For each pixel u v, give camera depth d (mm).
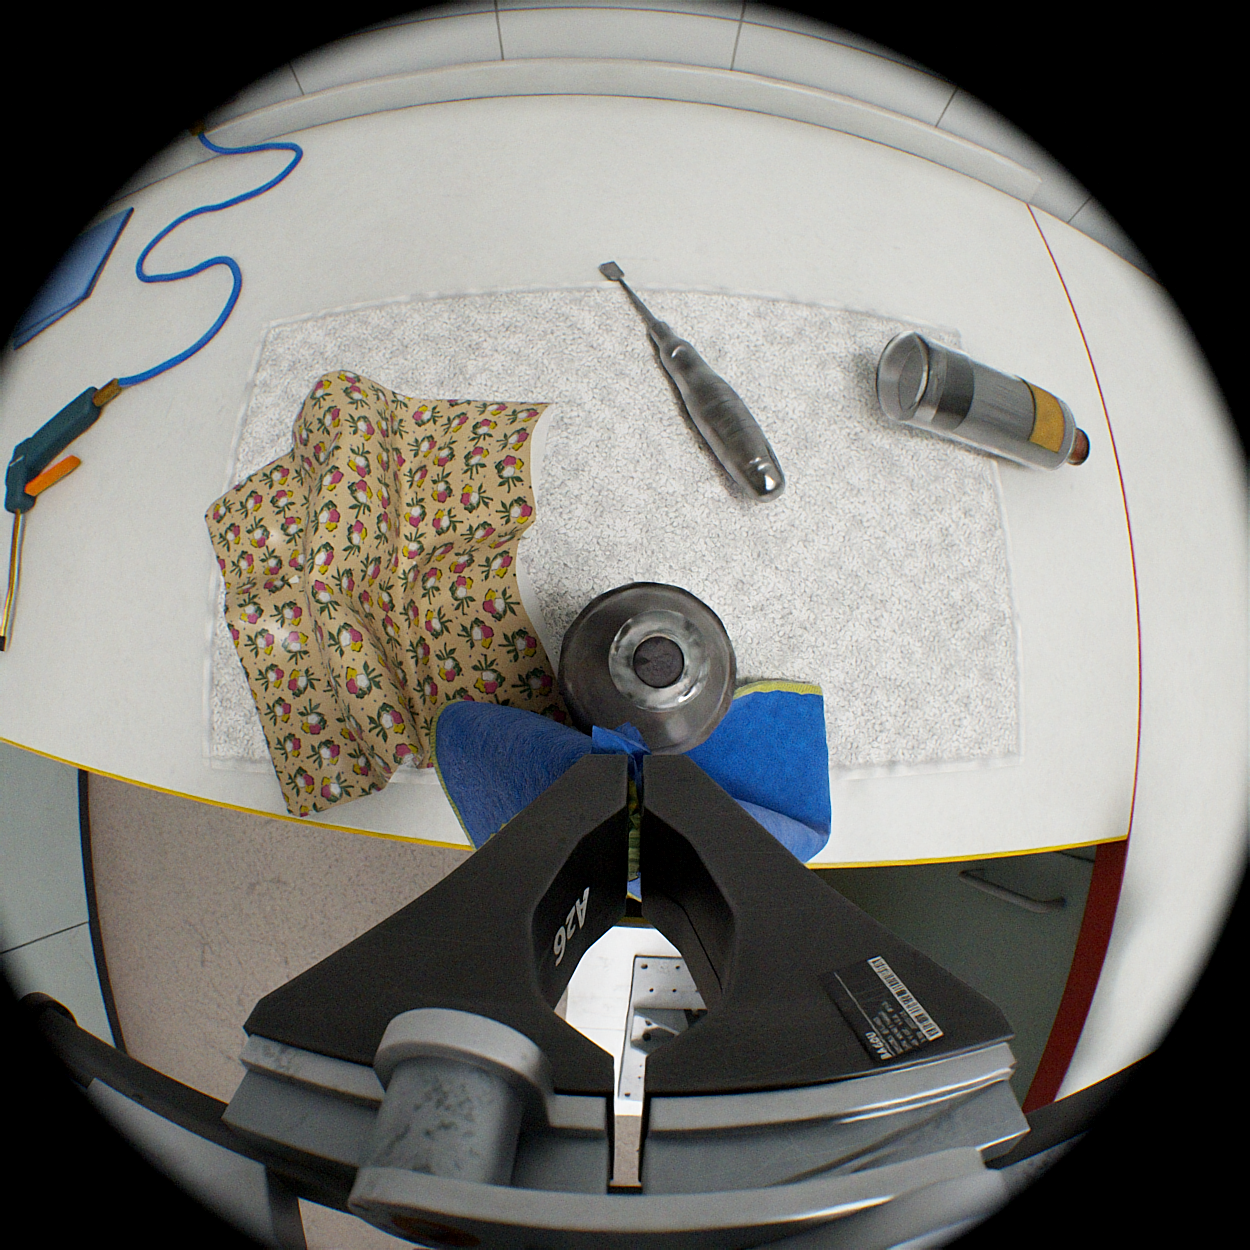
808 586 308
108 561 311
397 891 1167
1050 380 329
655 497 311
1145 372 335
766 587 307
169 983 1129
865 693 303
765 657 304
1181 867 297
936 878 615
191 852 1164
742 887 79
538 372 317
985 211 346
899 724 302
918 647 306
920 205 342
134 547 312
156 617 308
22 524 314
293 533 306
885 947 63
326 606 236
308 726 290
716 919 80
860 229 337
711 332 321
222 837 1169
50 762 968
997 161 313
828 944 65
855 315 324
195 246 336
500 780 169
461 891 78
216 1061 1110
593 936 101
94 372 325
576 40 291
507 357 318
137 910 1145
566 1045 53
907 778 304
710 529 310
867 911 786
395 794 301
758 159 343
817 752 292
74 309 333
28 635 306
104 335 329
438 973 63
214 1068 1108
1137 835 300
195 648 306
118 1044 1067
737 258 331
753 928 70
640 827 112
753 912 73
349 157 343
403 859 1173
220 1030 1121
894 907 706
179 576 310
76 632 307
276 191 340
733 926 73
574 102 348
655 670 155
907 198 343
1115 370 333
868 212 339
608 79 329
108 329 329
